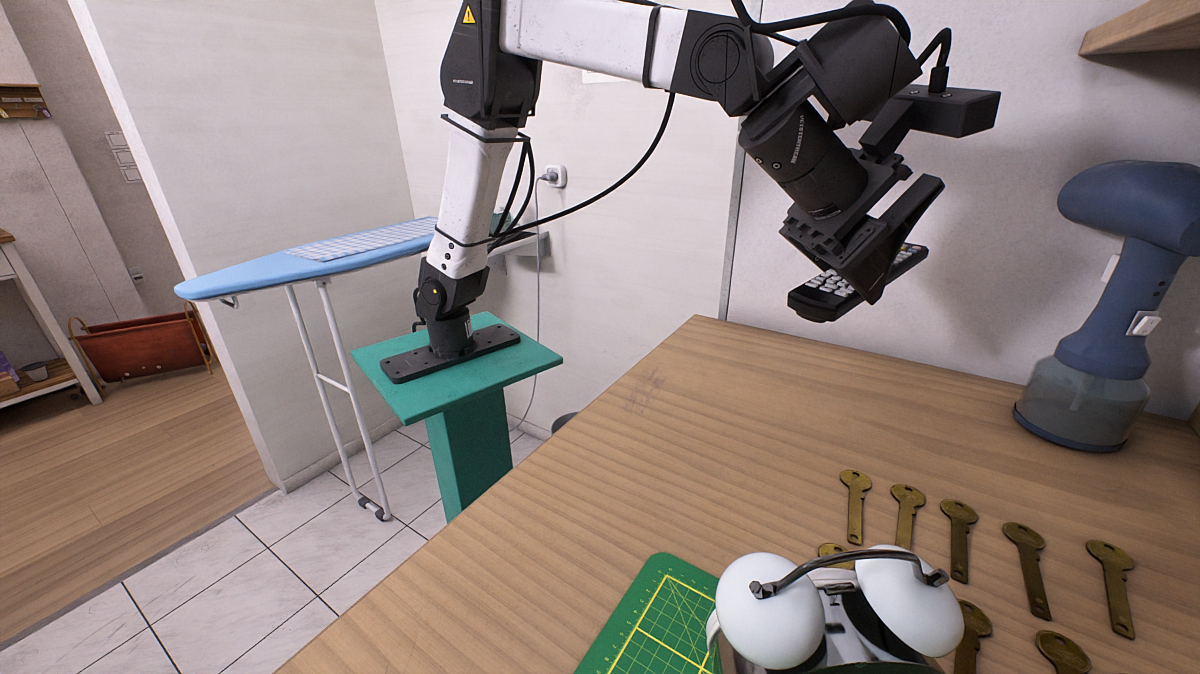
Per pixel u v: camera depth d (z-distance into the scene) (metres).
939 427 0.542
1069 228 0.538
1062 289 0.561
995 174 0.556
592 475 0.483
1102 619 0.339
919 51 0.553
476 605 0.358
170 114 1.222
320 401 1.738
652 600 0.357
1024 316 0.591
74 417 2.176
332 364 1.744
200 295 1.035
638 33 0.389
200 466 1.852
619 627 0.339
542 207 1.502
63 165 2.234
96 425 2.115
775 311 0.768
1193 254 0.411
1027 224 0.557
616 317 1.501
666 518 0.430
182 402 2.271
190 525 1.585
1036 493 0.448
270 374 1.571
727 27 0.351
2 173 2.092
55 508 1.668
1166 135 0.474
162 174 1.235
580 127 1.319
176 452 1.933
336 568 1.424
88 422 2.137
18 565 1.457
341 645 0.333
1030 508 0.432
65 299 2.340
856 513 0.428
